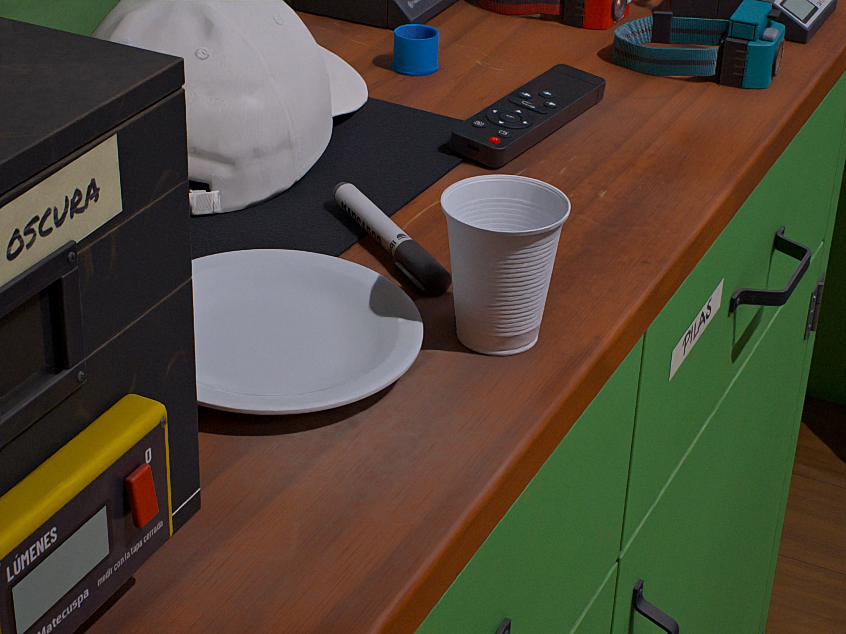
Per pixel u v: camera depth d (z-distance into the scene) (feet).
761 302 4.153
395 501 2.724
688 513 4.289
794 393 5.300
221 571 2.557
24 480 2.194
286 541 2.625
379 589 2.533
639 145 3.956
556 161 3.864
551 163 3.854
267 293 3.219
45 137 2.077
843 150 5.019
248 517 2.674
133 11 3.549
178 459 2.580
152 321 2.411
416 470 2.800
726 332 4.165
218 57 3.474
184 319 2.492
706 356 4.028
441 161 3.820
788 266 4.686
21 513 2.132
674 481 4.049
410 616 2.559
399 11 4.507
